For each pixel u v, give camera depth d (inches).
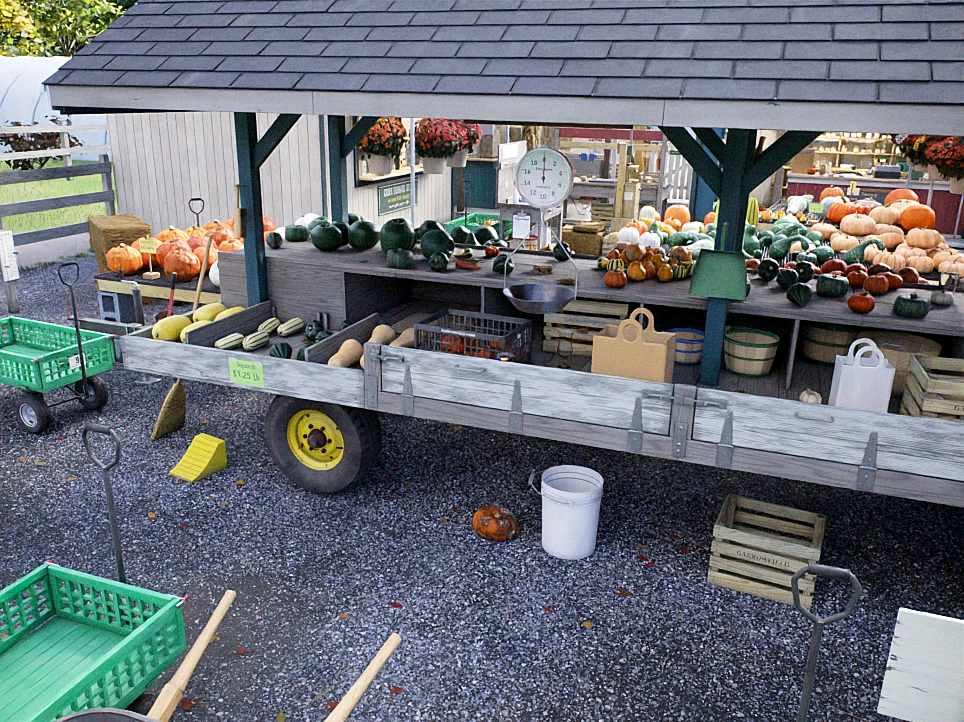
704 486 183.71
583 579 147.68
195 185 408.78
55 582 110.65
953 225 505.26
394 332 176.64
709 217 351.19
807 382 159.85
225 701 116.68
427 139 328.47
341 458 170.65
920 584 148.27
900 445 121.09
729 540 155.89
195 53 141.19
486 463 192.48
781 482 186.16
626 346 136.42
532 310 140.45
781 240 290.40
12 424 209.24
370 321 178.97
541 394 139.34
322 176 381.80
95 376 216.33
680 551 157.17
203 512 168.11
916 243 286.79
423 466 190.28
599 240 427.26
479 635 131.92
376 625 133.59
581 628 134.16
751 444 129.01
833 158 615.58
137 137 412.52
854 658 128.32
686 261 185.95
